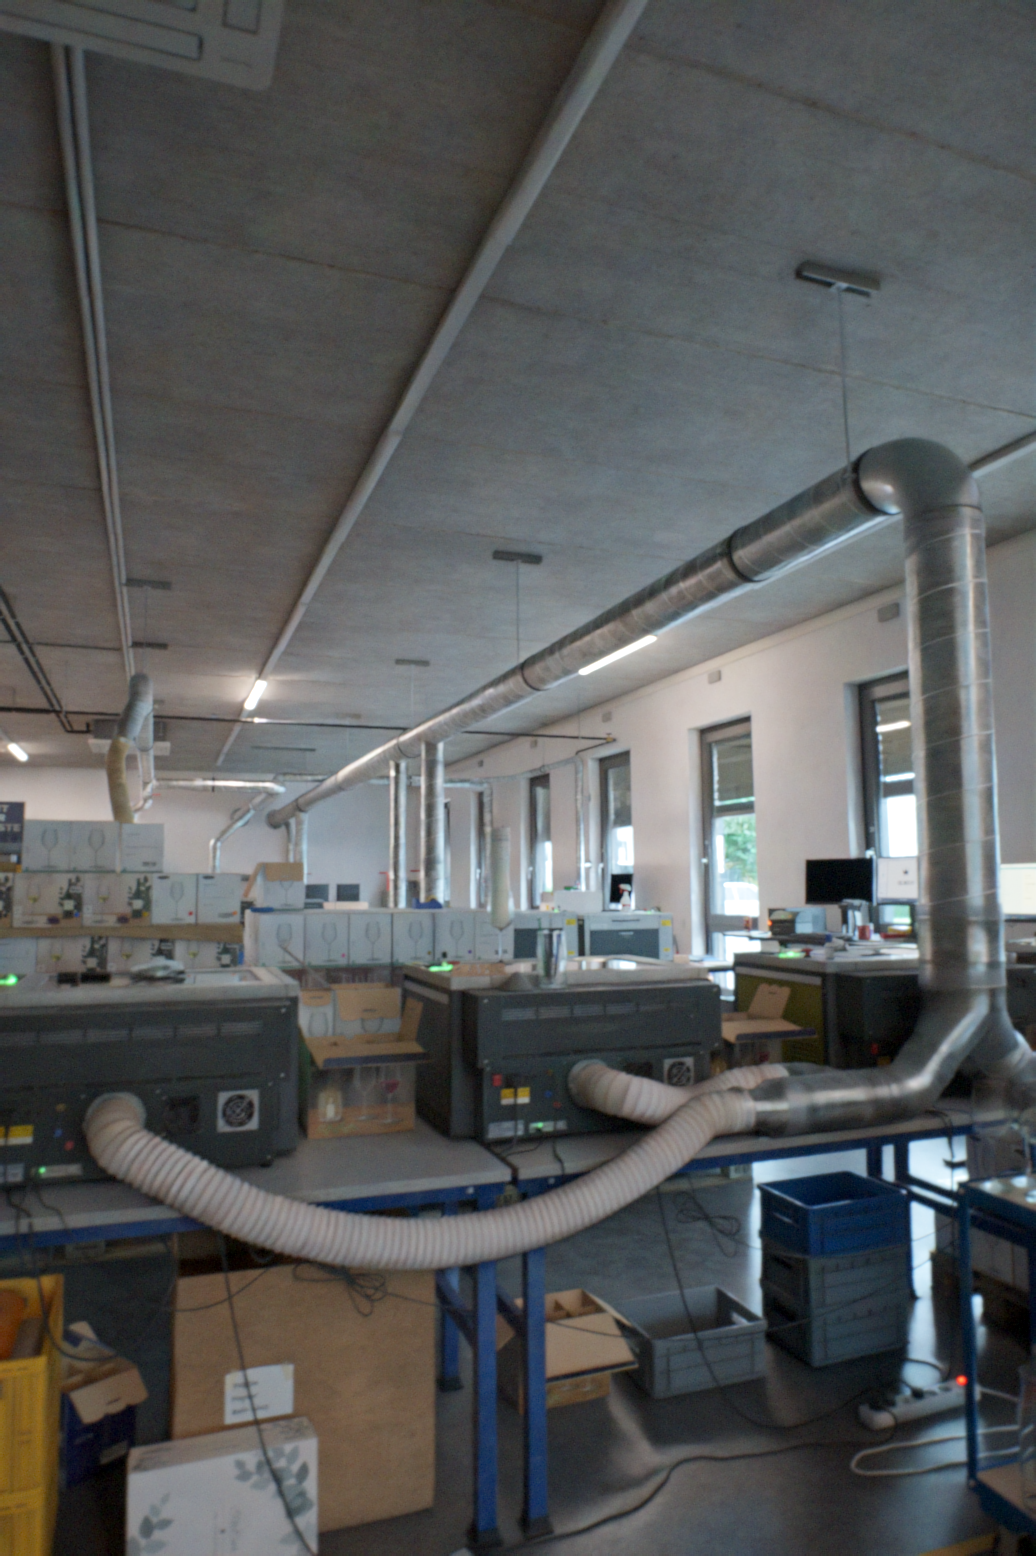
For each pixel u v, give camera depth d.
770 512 3.648
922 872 2.798
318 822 18.154
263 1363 2.231
